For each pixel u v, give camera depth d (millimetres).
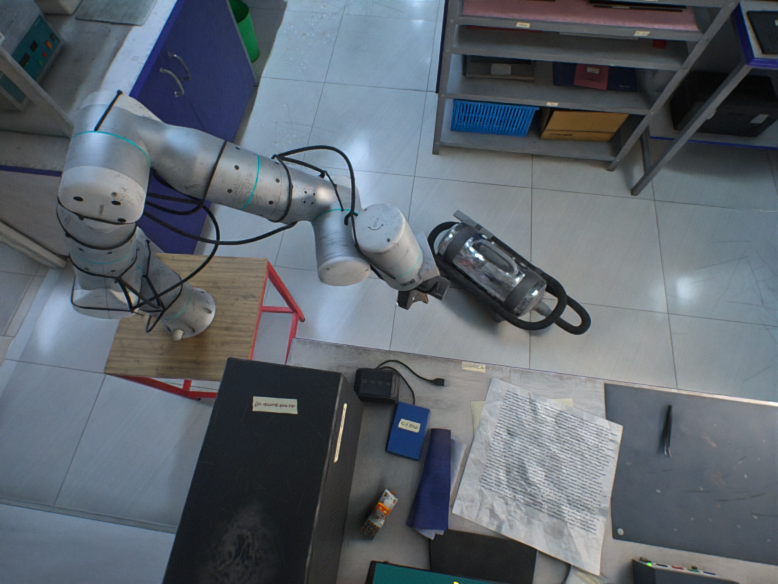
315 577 579
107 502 1607
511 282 1640
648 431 945
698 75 1922
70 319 1901
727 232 1990
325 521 607
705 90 1886
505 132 2102
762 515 876
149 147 617
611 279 1911
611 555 856
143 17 1530
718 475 907
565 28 1509
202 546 532
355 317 1871
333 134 2281
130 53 1465
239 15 2409
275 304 1904
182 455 1665
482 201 2092
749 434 937
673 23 1482
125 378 1269
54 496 1619
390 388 897
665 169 2138
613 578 841
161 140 623
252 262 1324
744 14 1407
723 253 1948
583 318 1673
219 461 571
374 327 1851
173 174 641
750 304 1850
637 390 980
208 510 548
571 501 895
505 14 1522
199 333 1237
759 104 1850
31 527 1294
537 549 863
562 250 1974
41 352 1844
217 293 1286
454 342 1816
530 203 2081
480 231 1821
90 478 1641
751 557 848
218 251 2018
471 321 1851
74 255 714
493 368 1009
